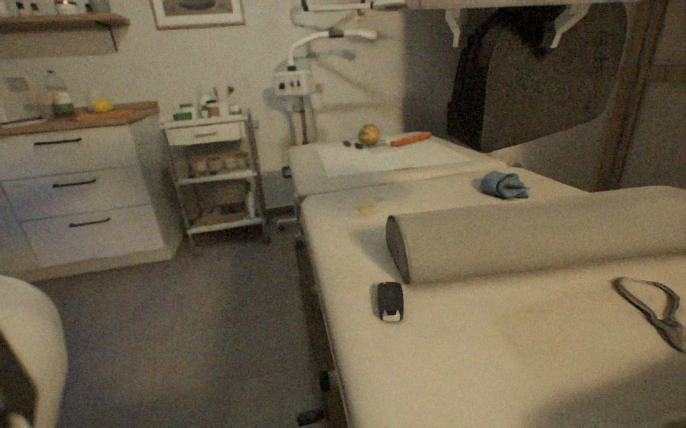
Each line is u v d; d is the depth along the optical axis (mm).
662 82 861
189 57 2032
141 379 1191
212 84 2109
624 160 1008
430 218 511
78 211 1730
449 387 329
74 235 1768
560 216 505
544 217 503
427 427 296
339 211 766
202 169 2081
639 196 531
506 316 413
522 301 437
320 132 2353
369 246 607
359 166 1102
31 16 1660
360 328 415
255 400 1077
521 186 758
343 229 680
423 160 1111
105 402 1117
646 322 391
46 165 1628
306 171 1100
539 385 324
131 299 1646
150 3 1884
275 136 2301
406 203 782
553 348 363
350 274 527
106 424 1045
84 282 1828
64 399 1143
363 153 1265
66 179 1666
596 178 1107
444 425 297
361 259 565
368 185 957
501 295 451
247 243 2112
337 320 443
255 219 2005
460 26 327
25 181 1634
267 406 1054
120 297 1669
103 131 1625
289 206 2489
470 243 477
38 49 1874
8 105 1652
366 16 2150
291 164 1254
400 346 382
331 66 2215
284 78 1777
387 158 1171
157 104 2070
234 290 1651
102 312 1568
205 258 1973
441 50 2322
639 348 358
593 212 509
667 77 832
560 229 488
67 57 1912
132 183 1735
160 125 1723
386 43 2233
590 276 477
